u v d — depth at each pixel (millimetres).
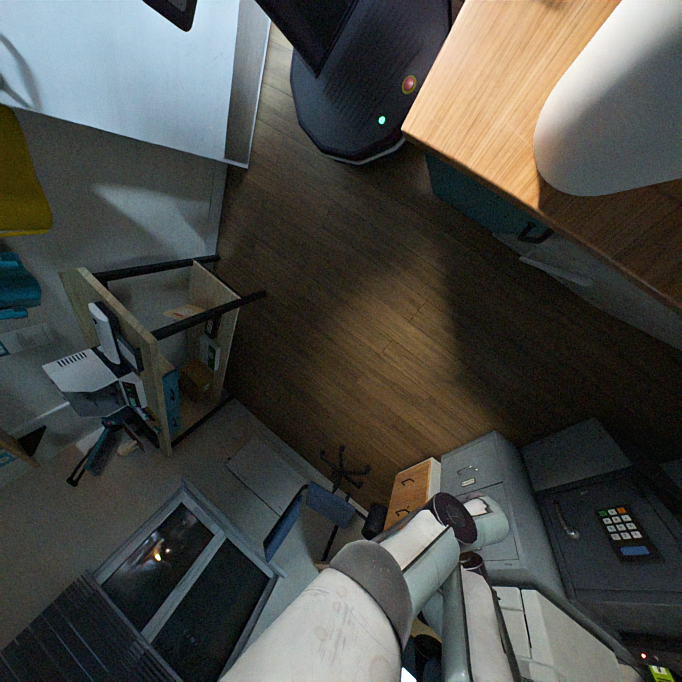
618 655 694
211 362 1944
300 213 1286
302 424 2217
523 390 1118
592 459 903
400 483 1655
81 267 1057
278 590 1660
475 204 551
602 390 949
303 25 599
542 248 494
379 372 1510
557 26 175
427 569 53
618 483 779
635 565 623
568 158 169
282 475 2216
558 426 1105
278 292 1626
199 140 993
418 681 80
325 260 1344
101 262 1125
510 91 205
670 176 128
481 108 220
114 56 639
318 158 1107
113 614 1223
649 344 810
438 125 242
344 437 1994
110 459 1756
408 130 257
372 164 933
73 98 622
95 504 1540
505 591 775
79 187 877
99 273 1106
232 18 815
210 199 1429
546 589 721
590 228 219
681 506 709
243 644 1416
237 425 2463
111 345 1071
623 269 221
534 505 973
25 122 667
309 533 2031
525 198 235
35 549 1279
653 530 636
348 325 1467
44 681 1030
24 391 1168
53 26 524
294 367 1896
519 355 1060
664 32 81
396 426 1646
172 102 827
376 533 1956
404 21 599
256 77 1026
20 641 1029
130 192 1042
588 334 894
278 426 2462
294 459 2466
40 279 951
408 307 1231
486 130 226
